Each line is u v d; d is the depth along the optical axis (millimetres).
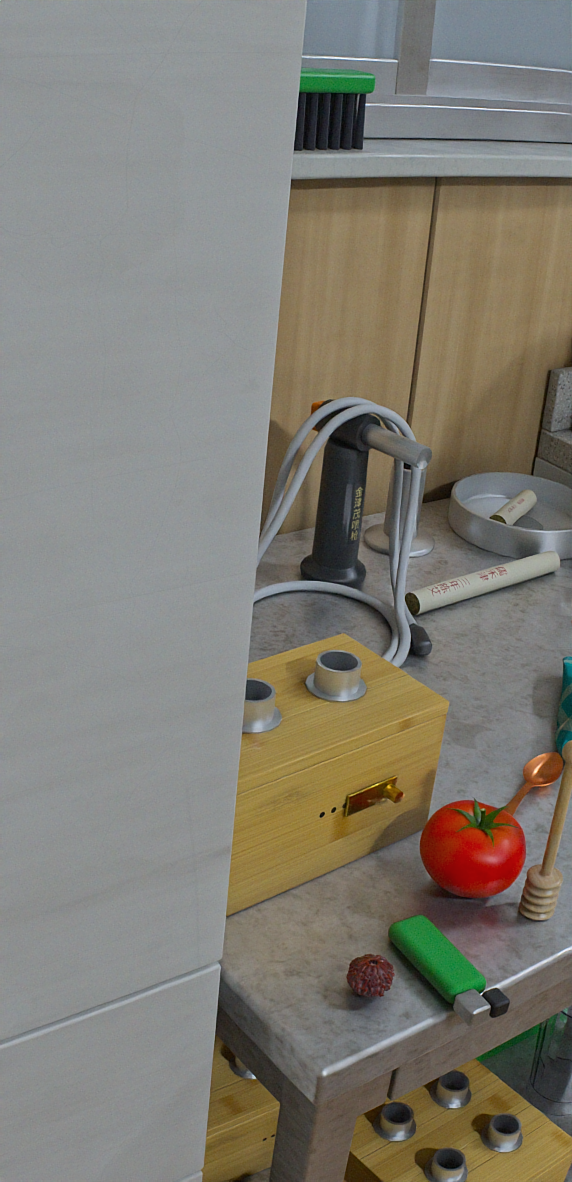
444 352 1176
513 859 711
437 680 945
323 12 1014
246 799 674
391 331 1130
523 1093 1138
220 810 570
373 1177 945
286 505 1005
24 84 385
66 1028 573
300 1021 639
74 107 398
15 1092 572
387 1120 974
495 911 724
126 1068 609
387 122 1082
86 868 538
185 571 504
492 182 1125
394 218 1080
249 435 494
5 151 391
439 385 1190
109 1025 589
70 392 442
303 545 1123
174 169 428
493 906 728
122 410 458
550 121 1187
